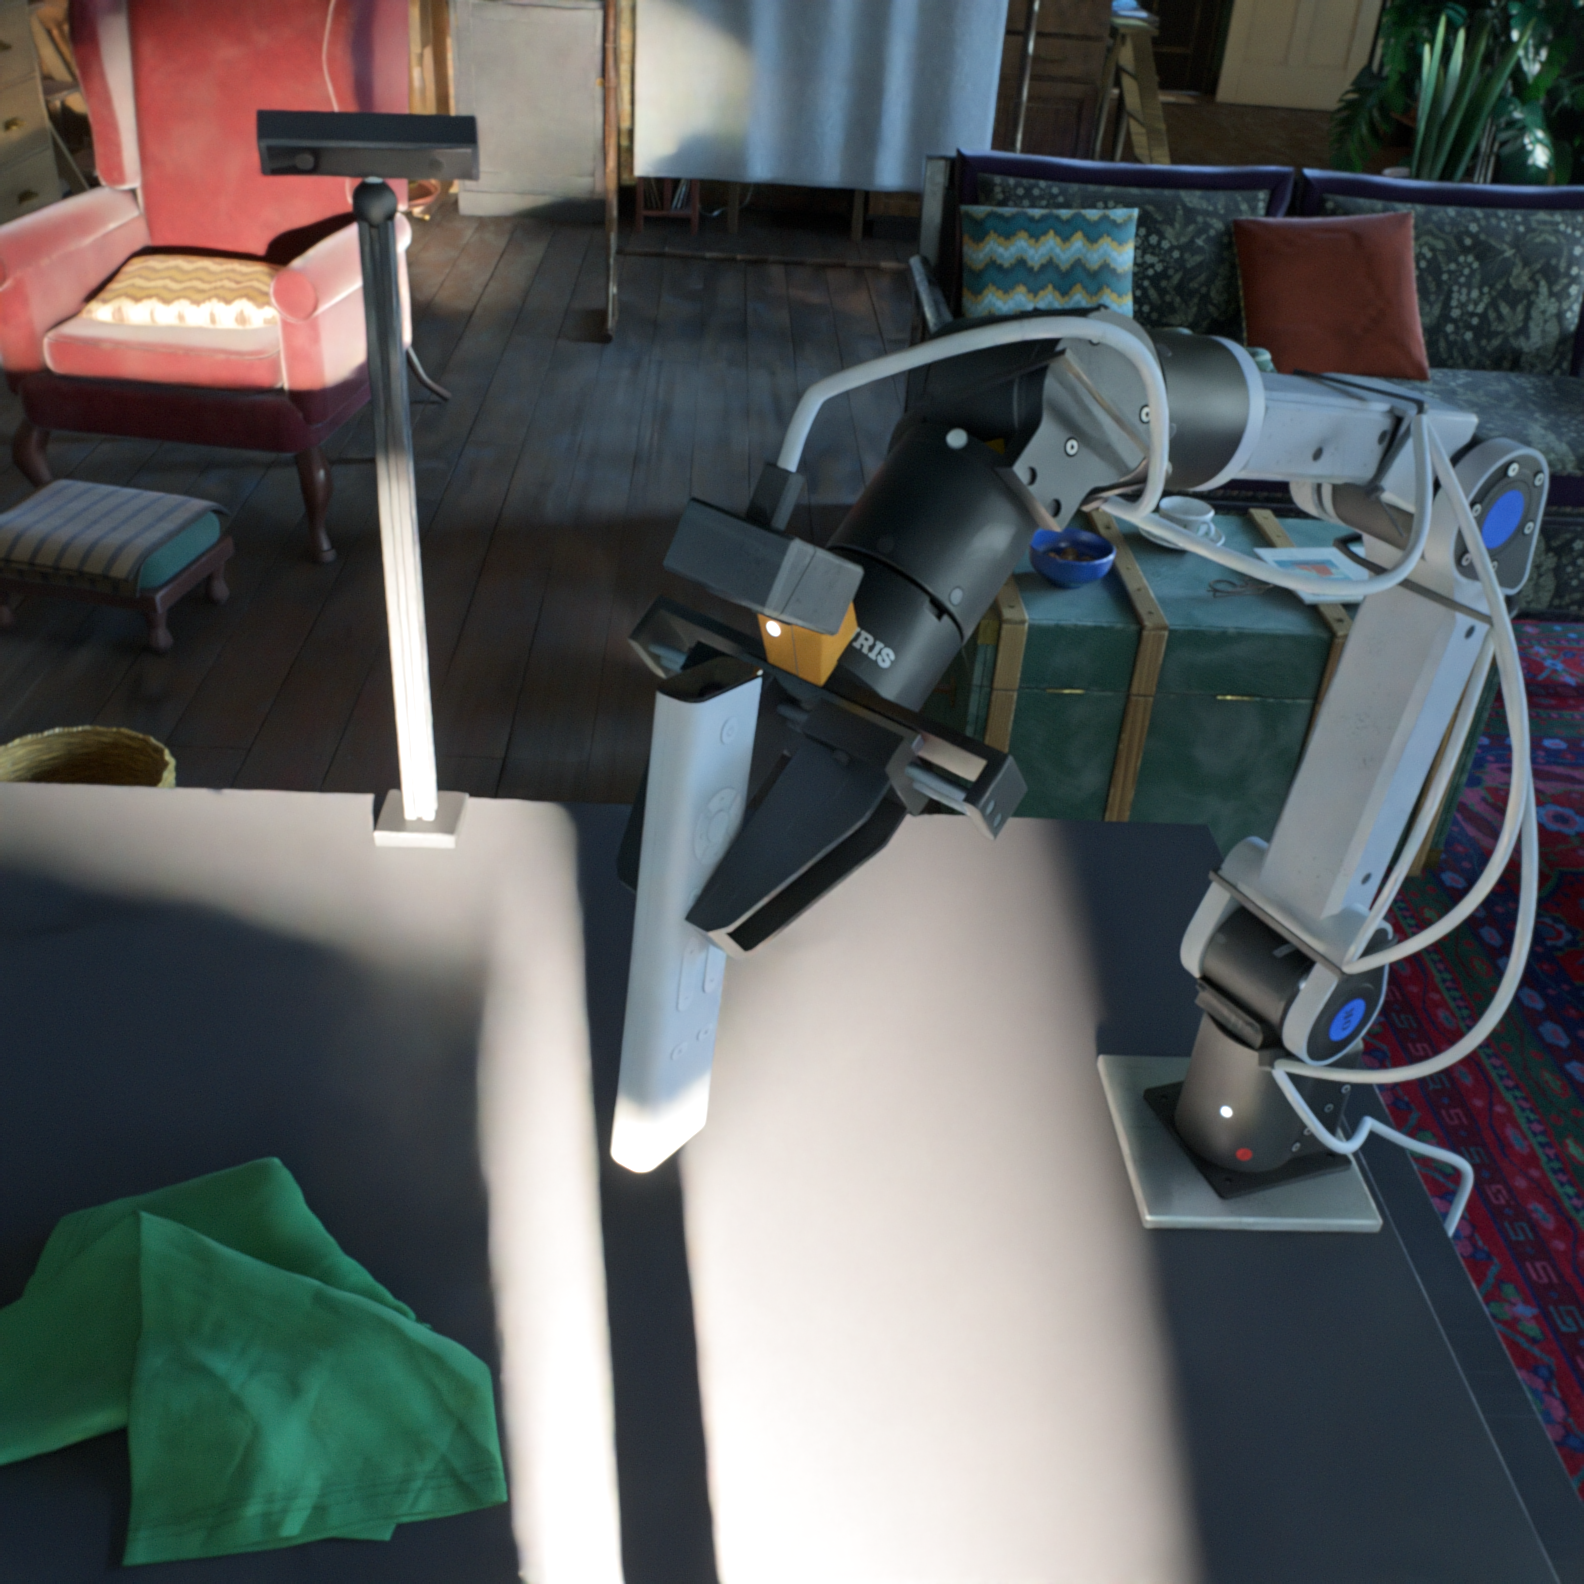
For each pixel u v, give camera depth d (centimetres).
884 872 115.4
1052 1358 79.9
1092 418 52.5
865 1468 73.9
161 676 299.7
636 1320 80.3
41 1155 87.2
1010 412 52.3
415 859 113.1
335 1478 71.2
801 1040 99.2
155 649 305.4
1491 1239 198.2
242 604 327.4
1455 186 356.4
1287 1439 76.7
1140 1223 88.0
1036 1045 100.2
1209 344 58.1
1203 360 57.0
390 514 102.6
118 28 351.2
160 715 287.6
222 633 316.0
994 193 349.7
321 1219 84.6
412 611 106.3
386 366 97.8
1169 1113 93.7
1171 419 55.9
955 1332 80.9
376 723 289.9
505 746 285.9
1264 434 60.2
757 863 49.8
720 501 391.3
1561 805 289.7
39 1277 79.5
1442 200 357.0
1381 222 348.6
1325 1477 75.1
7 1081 91.8
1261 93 1008.6
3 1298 79.0
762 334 515.1
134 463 388.6
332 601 331.2
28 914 105.0
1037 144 617.0
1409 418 63.9
